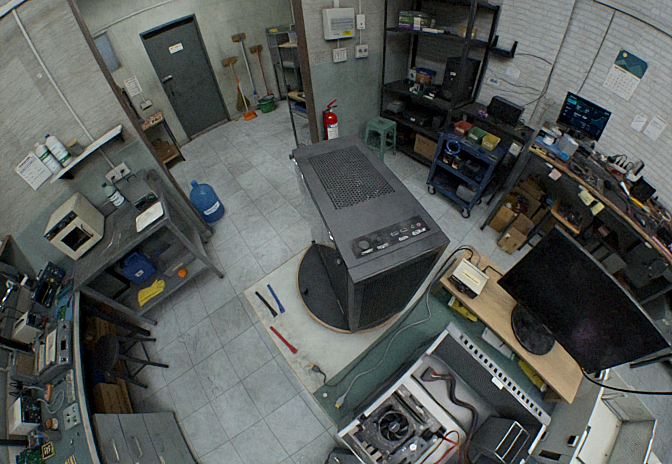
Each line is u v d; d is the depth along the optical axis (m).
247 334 1.476
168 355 1.369
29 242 0.797
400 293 0.513
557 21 0.799
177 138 3.271
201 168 2.837
